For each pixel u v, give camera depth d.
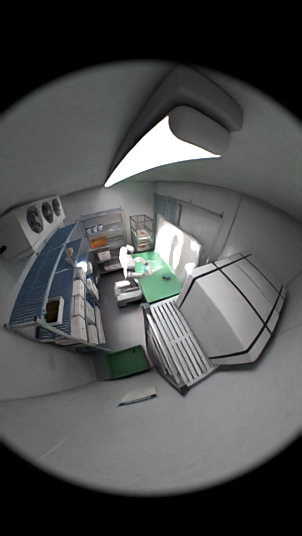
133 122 0.059
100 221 2.347
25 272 0.731
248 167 0.123
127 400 0.346
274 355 0.131
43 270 0.771
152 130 0.051
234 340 0.225
